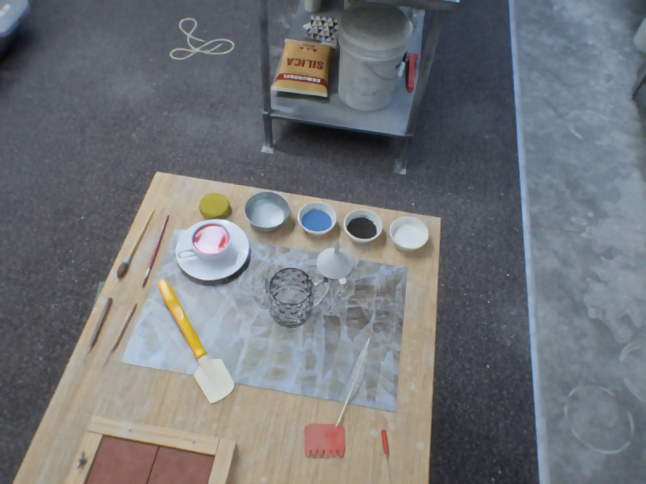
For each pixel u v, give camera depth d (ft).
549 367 6.634
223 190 4.359
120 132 8.507
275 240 4.107
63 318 6.651
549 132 9.052
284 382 3.473
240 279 3.890
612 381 6.575
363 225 4.186
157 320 3.671
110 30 9.976
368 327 3.729
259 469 3.169
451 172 8.409
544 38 10.588
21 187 7.775
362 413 3.391
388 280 3.954
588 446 6.111
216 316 3.712
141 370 3.470
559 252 7.641
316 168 8.301
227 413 3.344
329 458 3.226
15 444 5.789
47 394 6.111
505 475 5.885
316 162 8.372
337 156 8.470
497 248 7.623
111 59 9.506
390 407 3.418
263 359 3.554
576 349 6.793
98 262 7.133
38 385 6.163
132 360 3.501
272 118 8.000
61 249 7.216
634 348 6.846
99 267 7.091
